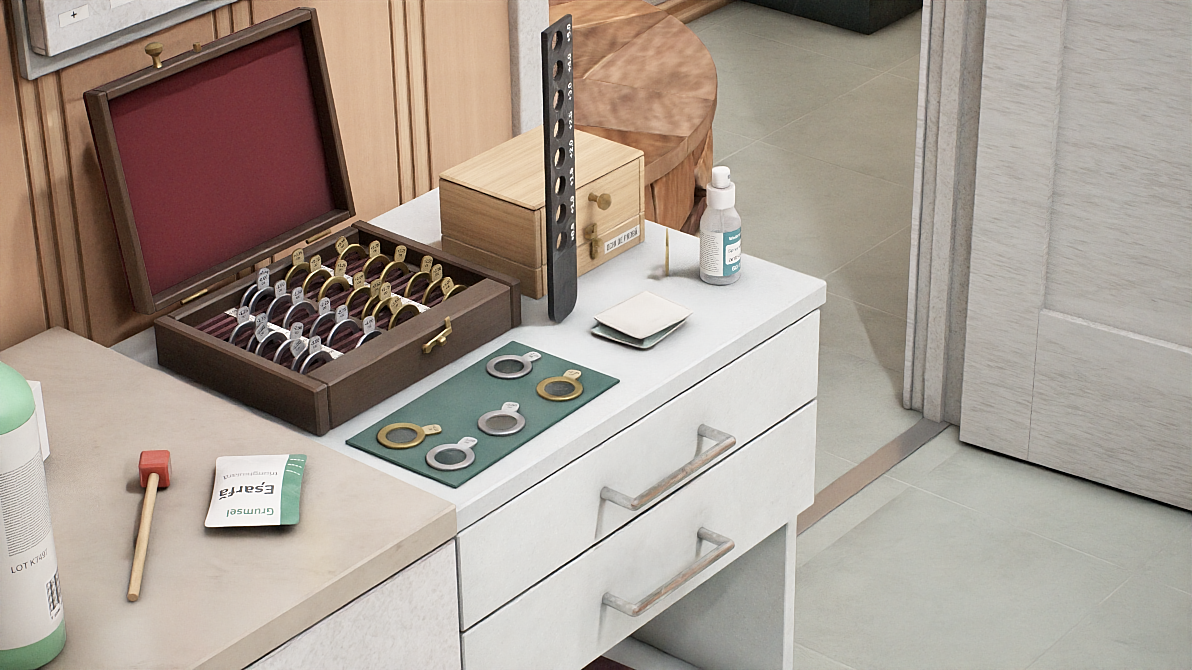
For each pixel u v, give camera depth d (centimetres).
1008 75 328.2
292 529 187.9
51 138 212.3
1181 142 319.7
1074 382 341.8
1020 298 341.1
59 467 196.1
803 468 233.1
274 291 215.2
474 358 214.7
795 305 223.4
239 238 221.1
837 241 414.3
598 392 208.7
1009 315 343.2
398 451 200.9
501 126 258.1
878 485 347.9
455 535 195.1
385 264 223.5
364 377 205.5
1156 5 314.0
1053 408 345.4
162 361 213.6
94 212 218.5
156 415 202.9
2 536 166.5
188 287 215.3
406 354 208.8
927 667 310.7
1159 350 332.3
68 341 214.1
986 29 327.2
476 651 201.4
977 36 334.0
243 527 188.2
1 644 170.3
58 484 193.9
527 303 223.4
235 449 198.1
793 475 232.0
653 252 231.9
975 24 333.5
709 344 216.3
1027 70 326.3
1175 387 333.2
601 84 357.0
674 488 216.9
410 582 189.4
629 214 230.8
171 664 173.1
